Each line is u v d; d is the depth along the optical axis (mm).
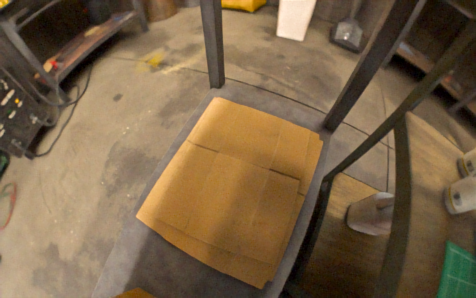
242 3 1408
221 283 435
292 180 534
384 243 513
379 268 474
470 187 141
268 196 515
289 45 1224
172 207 502
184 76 1051
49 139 888
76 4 993
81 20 1159
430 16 770
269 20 1442
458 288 119
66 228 653
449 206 183
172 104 952
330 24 1520
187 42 1243
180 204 506
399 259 175
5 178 753
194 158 566
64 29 1046
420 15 838
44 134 911
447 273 138
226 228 479
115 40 1397
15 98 542
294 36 1246
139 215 497
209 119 627
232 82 1017
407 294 143
